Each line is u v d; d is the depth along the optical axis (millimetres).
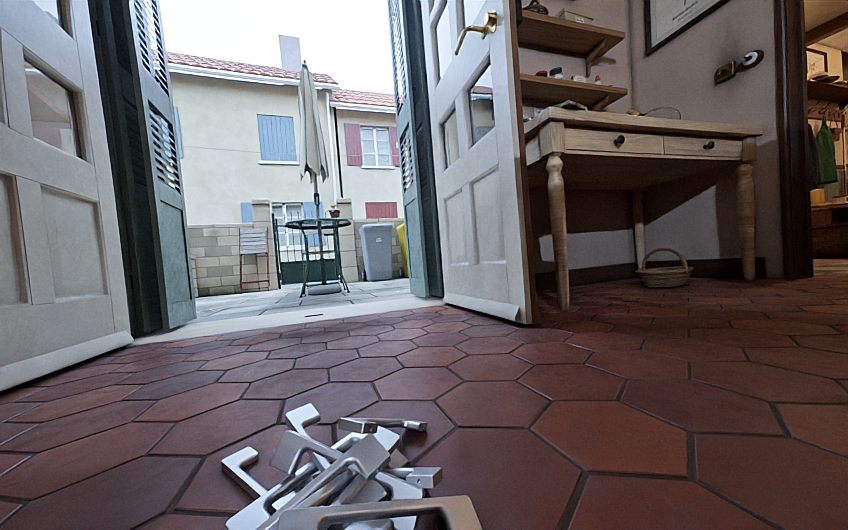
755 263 1606
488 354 733
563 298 1162
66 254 956
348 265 5104
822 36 3605
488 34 1026
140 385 711
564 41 1846
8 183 805
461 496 268
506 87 954
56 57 994
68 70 1037
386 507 240
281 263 4848
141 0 1522
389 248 4807
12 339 768
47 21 973
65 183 970
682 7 1830
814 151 3675
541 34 1770
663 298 1259
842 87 3658
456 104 1308
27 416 593
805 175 1493
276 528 216
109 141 1309
